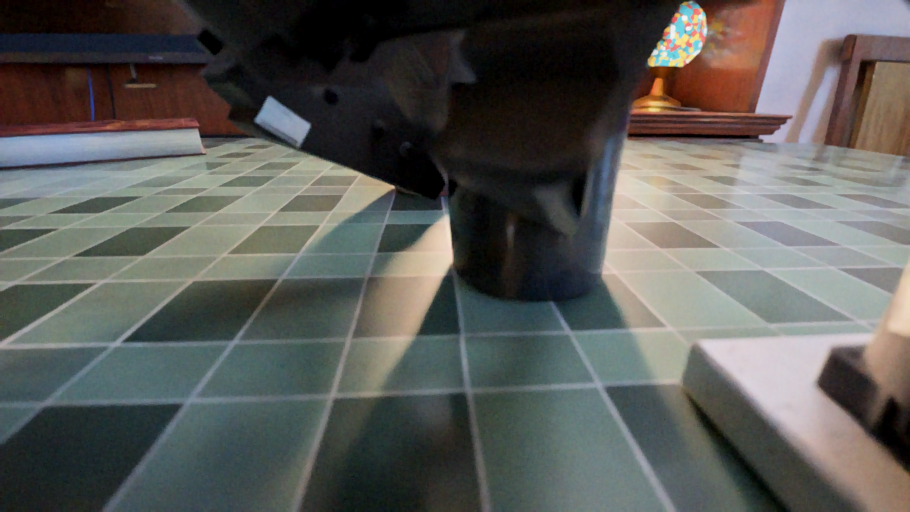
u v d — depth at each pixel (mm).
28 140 396
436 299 160
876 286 176
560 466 89
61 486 82
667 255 206
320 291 164
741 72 891
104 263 187
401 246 212
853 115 1249
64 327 137
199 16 78
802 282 179
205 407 104
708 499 82
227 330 137
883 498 65
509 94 68
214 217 254
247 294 161
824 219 271
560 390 112
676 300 162
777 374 95
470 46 68
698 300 162
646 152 559
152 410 102
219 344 129
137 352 125
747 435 89
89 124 483
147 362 120
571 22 56
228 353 125
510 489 84
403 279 176
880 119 1174
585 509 80
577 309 154
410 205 286
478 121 68
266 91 127
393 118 158
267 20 72
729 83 928
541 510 80
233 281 171
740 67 893
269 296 160
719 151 585
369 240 220
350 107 146
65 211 263
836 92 1161
